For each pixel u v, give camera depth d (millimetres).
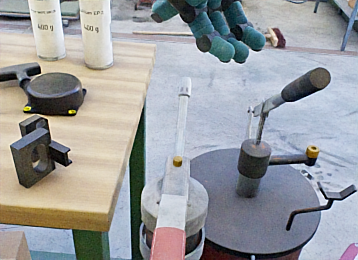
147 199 389
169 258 268
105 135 555
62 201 445
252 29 304
